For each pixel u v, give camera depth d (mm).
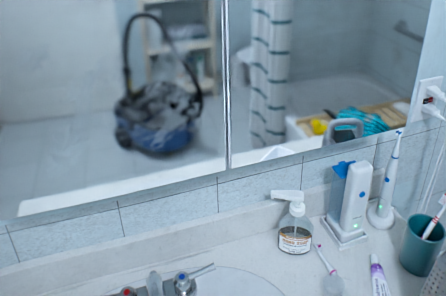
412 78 611
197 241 765
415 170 944
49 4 390
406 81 609
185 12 442
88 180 490
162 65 459
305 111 564
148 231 733
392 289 684
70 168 474
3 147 435
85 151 472
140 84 460
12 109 421
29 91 419
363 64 564
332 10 508
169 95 479
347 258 750
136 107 470
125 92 457
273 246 784
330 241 791
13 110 422
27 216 635
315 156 803
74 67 425
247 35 481
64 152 463
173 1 432
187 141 516
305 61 527
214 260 756
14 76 407
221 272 713
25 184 463
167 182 533
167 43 450
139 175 513
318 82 550
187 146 519
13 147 439
